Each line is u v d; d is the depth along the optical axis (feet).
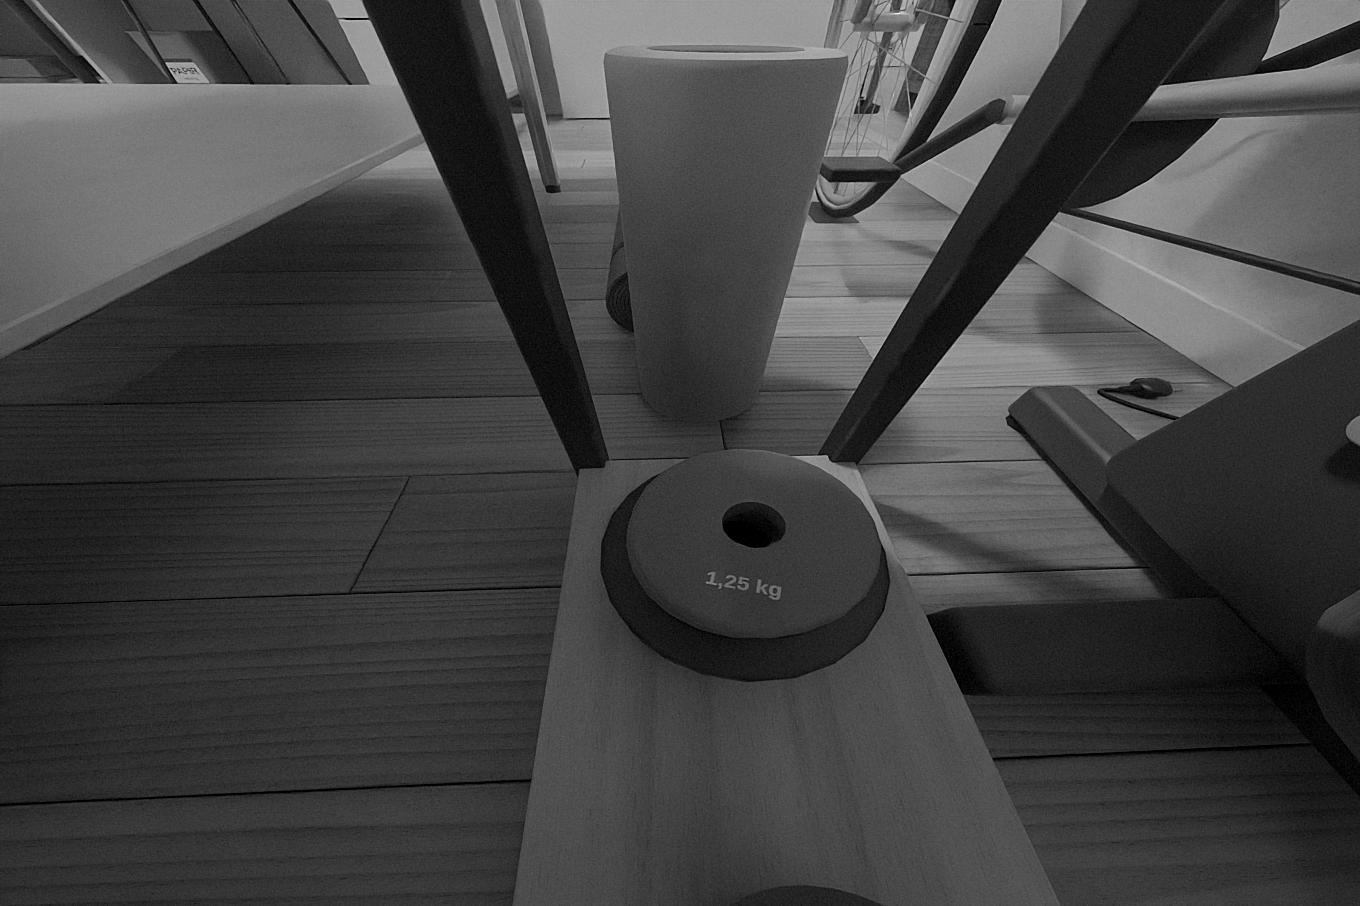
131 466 1.349
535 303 0.603
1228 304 1.697
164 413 1.530
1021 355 1.822
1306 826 0.758
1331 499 0.714
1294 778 0.806
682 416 1.480
